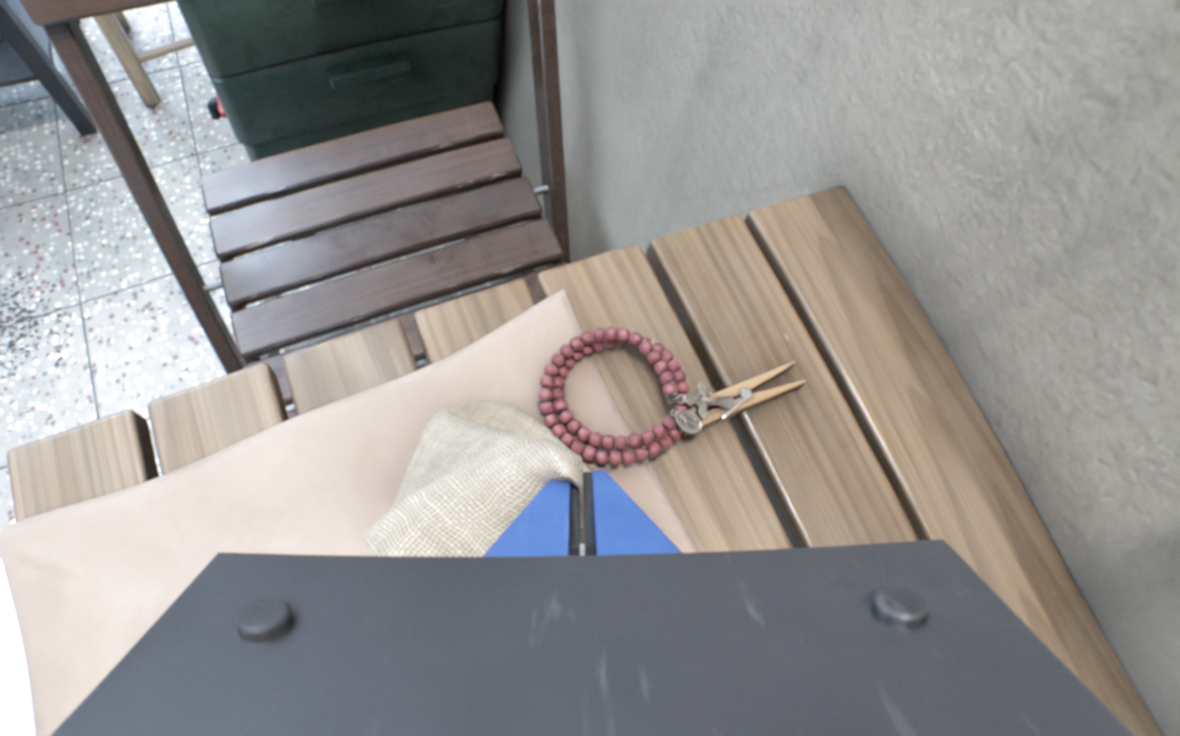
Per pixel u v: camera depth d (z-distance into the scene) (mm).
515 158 717
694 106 517
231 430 282
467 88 884
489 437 184
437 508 152
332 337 607
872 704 56
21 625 237
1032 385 314
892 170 355
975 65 285
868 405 338
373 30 731
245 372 293
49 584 245
